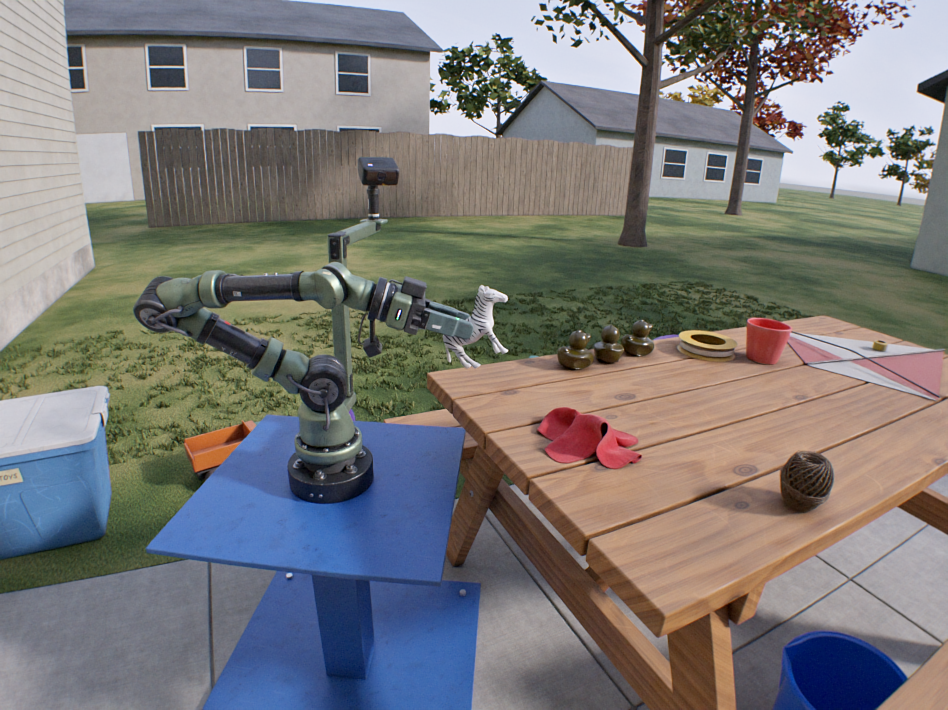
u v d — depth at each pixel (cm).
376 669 122.1
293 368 91.7
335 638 114.5
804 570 156.8
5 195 339.5
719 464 81.3
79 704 105.4
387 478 105.9
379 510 95.9
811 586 150.0
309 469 99.5
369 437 121.3
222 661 122.0
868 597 144.1
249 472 105.5
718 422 95.2
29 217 385.9
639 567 59.6
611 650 92.8
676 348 134.5
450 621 137.4
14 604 129.7
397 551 85.8
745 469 79.9
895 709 67.9
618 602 146.3
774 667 123.3
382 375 300.9
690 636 68.4
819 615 138.9
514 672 124.1
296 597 142.6
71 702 105.5
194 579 147.5
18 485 139.0
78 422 151.7
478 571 157.5
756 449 85.9
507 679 122.2
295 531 89.2
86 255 549.6
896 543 166.9
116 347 327.2
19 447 135.1
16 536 144.4
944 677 72.0
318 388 92.9
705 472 79.1
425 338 365.6
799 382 114.8
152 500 181.7
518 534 123.2
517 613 142.2
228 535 87.0
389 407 263.0
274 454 112.5
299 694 114.1
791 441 88.6
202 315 85.3
